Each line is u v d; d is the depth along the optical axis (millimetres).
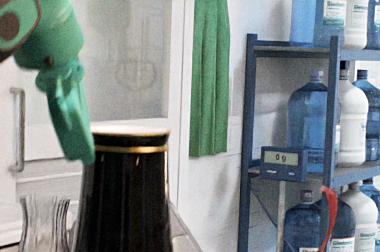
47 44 1129
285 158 4590
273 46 4979
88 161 1237
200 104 4328
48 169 3311
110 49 3820
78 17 3628
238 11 4683
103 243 1296
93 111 3763
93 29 3714
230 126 4588
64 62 1150
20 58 1149
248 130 4814
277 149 4609
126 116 3958
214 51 4418
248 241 5008
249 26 4794
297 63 5311
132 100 3981
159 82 3743
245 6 4739
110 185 1292
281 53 5066
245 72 4795
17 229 2660
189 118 3988
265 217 5152
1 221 2666
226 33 4497
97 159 1299
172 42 3755
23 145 3110
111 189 1292
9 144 3141
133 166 1289
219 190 4690
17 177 3201
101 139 1293
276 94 5125
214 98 4439
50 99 1150
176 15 3757
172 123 3807
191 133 4336
